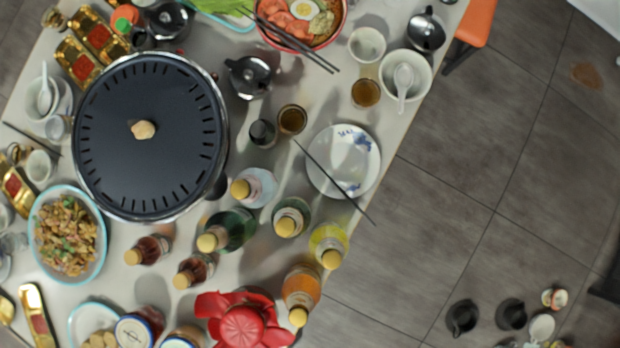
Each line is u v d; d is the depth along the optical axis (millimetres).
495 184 1659
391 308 1645
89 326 892
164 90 806
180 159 802
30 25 1680
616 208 1656
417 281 1648
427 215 1655
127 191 801
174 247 905
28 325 877
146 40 852
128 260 735
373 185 909
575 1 1465
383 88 862
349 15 919
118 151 802
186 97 807
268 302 739
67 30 920
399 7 920
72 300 901
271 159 910
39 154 876
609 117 1667
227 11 888
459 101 1668
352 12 920
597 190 1658
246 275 903
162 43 918
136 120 802
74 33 897
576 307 1643
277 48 838
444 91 1669
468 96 1669
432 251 1651
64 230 857
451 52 1674
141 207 802
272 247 905
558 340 1633
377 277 1648
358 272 1649
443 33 858
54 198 895
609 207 1656
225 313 726
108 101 806
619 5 1452
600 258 1649
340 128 895
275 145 911
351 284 1648
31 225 878
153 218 805
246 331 713
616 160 1662
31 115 864
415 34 856
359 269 1649
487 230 1653
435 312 1644
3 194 908
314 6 830
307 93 914
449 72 1611
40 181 861
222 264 904
